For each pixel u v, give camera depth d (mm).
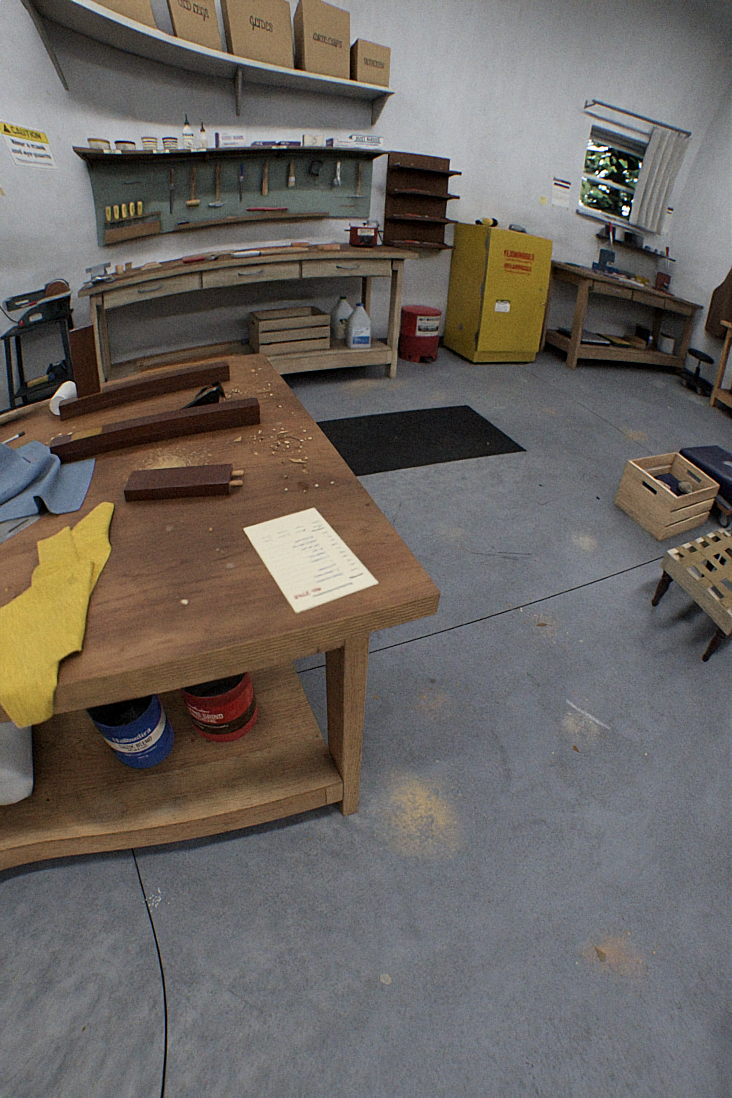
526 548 1948
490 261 3086
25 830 761
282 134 2382
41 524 681
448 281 3601
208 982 743
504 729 1326
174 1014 695
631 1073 673
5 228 2100
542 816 1118
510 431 2764
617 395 3518
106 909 826
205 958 783
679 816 1068
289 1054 666
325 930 878
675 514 1969
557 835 1072
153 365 2729
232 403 927
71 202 2159
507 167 3019
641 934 829
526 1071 664
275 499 752
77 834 787
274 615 574
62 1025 678
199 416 891
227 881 950
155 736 922
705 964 783
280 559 648
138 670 503
